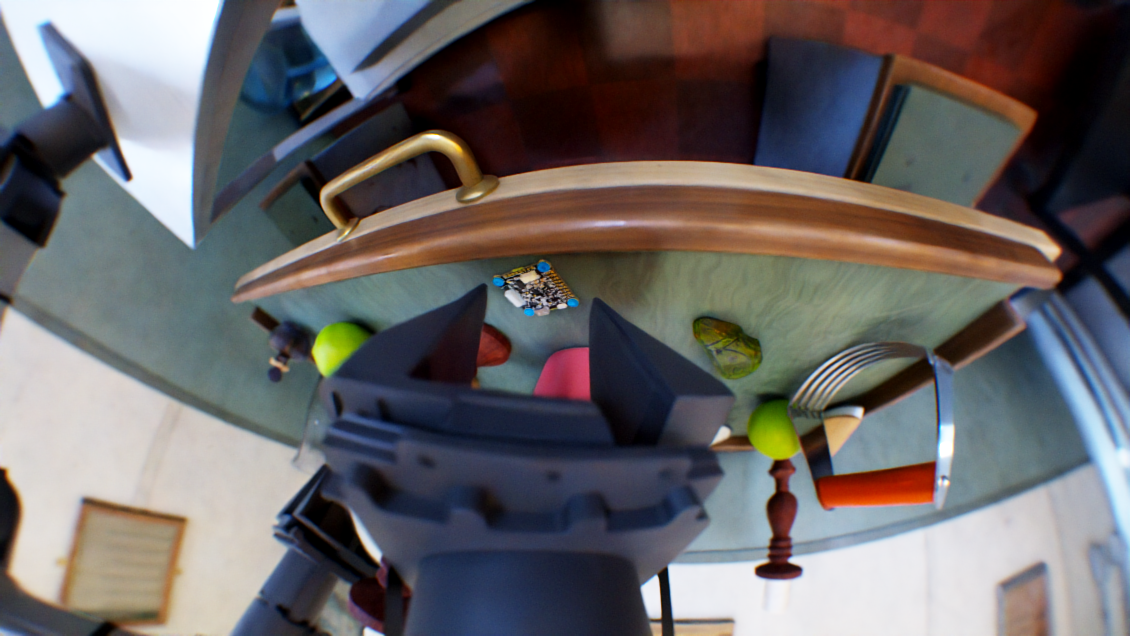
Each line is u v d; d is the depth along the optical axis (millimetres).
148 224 212
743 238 74
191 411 329
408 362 56
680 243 83
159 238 245
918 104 99
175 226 157
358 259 120
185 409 314
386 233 124
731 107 504
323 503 174
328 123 378
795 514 237
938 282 67
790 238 68
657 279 134
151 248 229
